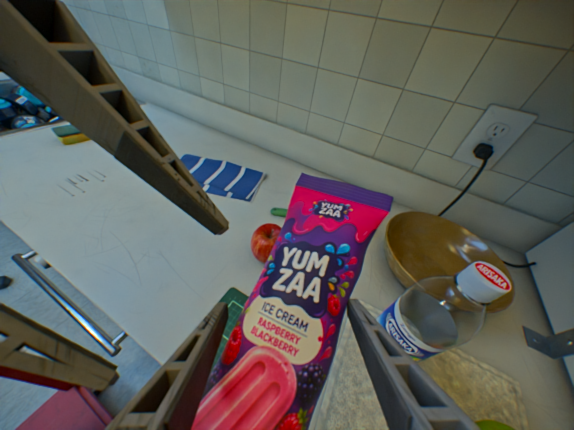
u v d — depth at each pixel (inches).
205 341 3.05
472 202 21.05
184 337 12.72
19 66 2.96
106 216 18.42
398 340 10.57
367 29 18.06
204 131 31.93
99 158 24.12
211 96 30.24
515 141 17.31
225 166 25.55
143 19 28.61
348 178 26.31
